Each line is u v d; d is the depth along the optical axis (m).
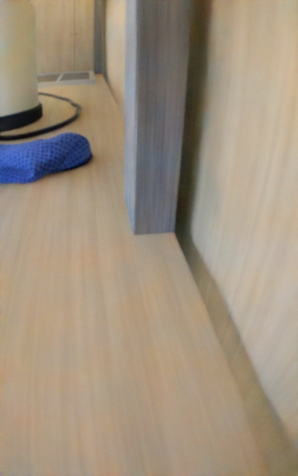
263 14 0.139
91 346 0.198
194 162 0.295
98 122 0.639
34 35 0.562
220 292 0.253
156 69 0.221
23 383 0.170
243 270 0.209
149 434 0.148
